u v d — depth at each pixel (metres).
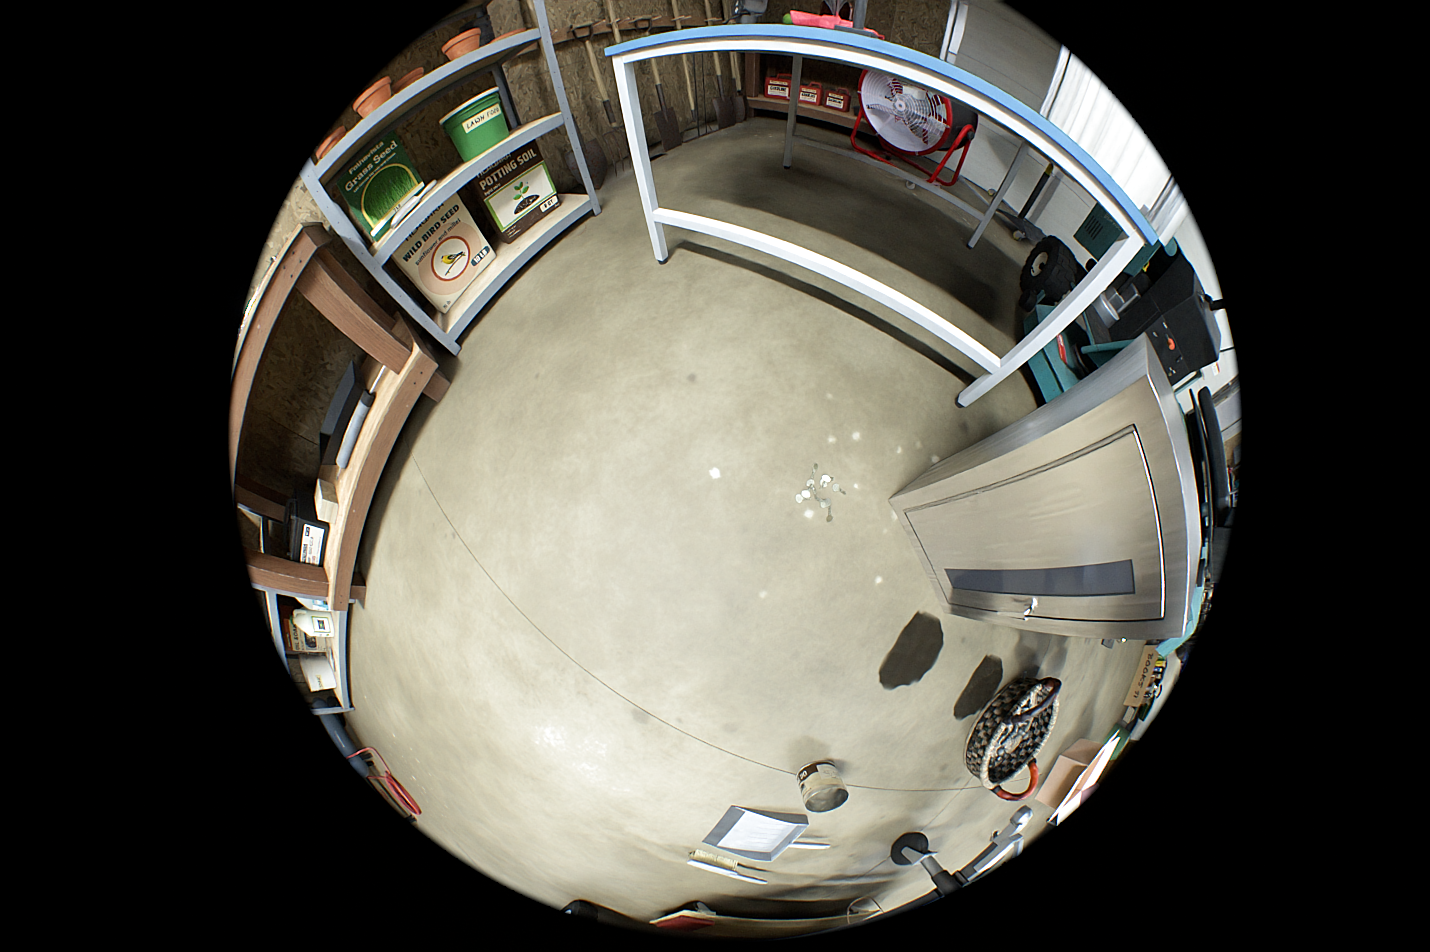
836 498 0.657
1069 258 0.607
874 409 0.732
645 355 0.789
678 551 0.620
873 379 0.762
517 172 0.693
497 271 0.840
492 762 0.328
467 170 0.448
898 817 0.280
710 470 0.682
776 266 0.911
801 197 1.101
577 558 0.608
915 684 0.485
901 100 0.795
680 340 0.804
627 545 0.623
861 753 0.420
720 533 0.634
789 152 1.123
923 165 1.495
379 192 0.259
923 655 0.512
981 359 0.559
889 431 0.711
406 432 0.719
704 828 0.319
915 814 0.271
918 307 0.586
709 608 0.577
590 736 0.439
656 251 0.868
